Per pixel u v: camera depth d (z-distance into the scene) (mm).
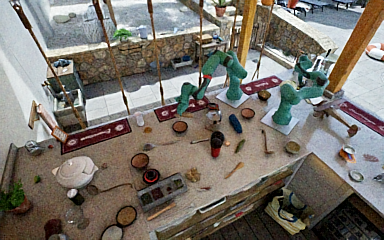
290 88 1774
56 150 1748
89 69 3984
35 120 2209
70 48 3781
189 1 5700
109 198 1436
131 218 1325
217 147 1584
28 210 1371
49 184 1512
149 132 1907
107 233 1258
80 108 3146
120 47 3977
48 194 1454
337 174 1595
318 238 2082
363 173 1597
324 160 1687
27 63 2657
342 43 5838
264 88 2459
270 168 1628
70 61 3561
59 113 3045
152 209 1381
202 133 1909
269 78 2630
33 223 1310
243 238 2080
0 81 1882
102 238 1237
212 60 1728
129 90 4016
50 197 1438
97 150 1752
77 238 1246
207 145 1802
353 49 1981
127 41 4031
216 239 2072
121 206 1394
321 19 7488
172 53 4554
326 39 4375
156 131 1924
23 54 2626
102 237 1241
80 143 1803
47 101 2924
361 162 1674
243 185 1517
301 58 2168
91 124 3338
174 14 5418
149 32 4482
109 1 4360
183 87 1761
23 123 2040
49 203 1406
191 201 1425
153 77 4378
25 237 1250
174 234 1616
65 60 3505
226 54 1775
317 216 1976
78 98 3375
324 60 2407
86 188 1400
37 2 3909
